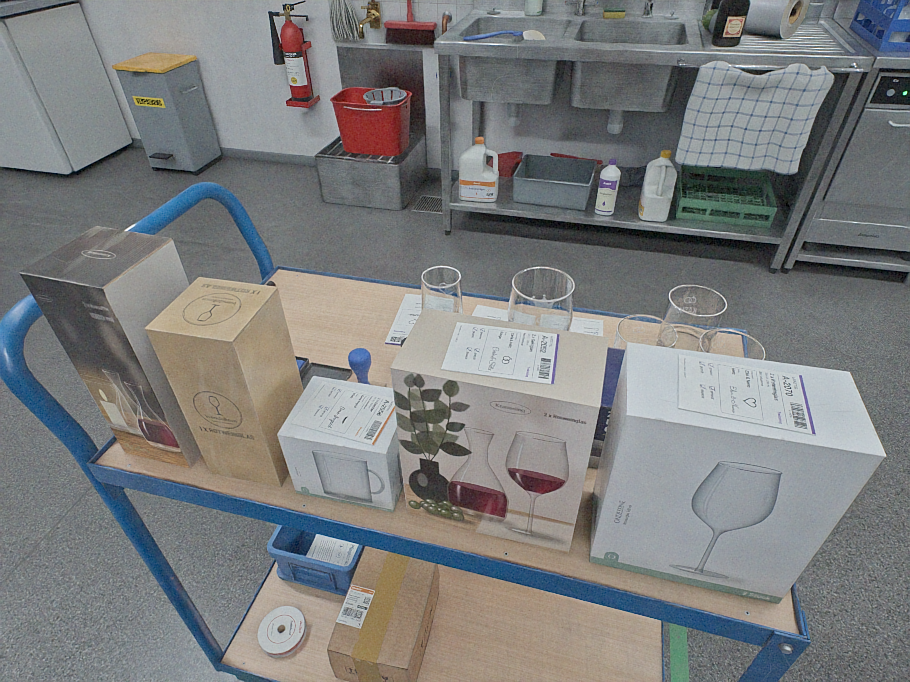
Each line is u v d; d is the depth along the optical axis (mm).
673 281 2581
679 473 516
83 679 1342
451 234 2951
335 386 702
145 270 615
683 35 2479
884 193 2301
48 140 3370
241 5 3180
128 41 3495
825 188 2346
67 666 1365
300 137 3582
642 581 622
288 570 1254
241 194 3357
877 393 2017
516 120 2800
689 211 2703
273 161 3730
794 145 2162
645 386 512
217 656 1149
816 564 1530
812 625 1409
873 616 1425
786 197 2849
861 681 1315
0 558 1583
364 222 3067
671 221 2640
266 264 1097
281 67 3336
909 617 1424
